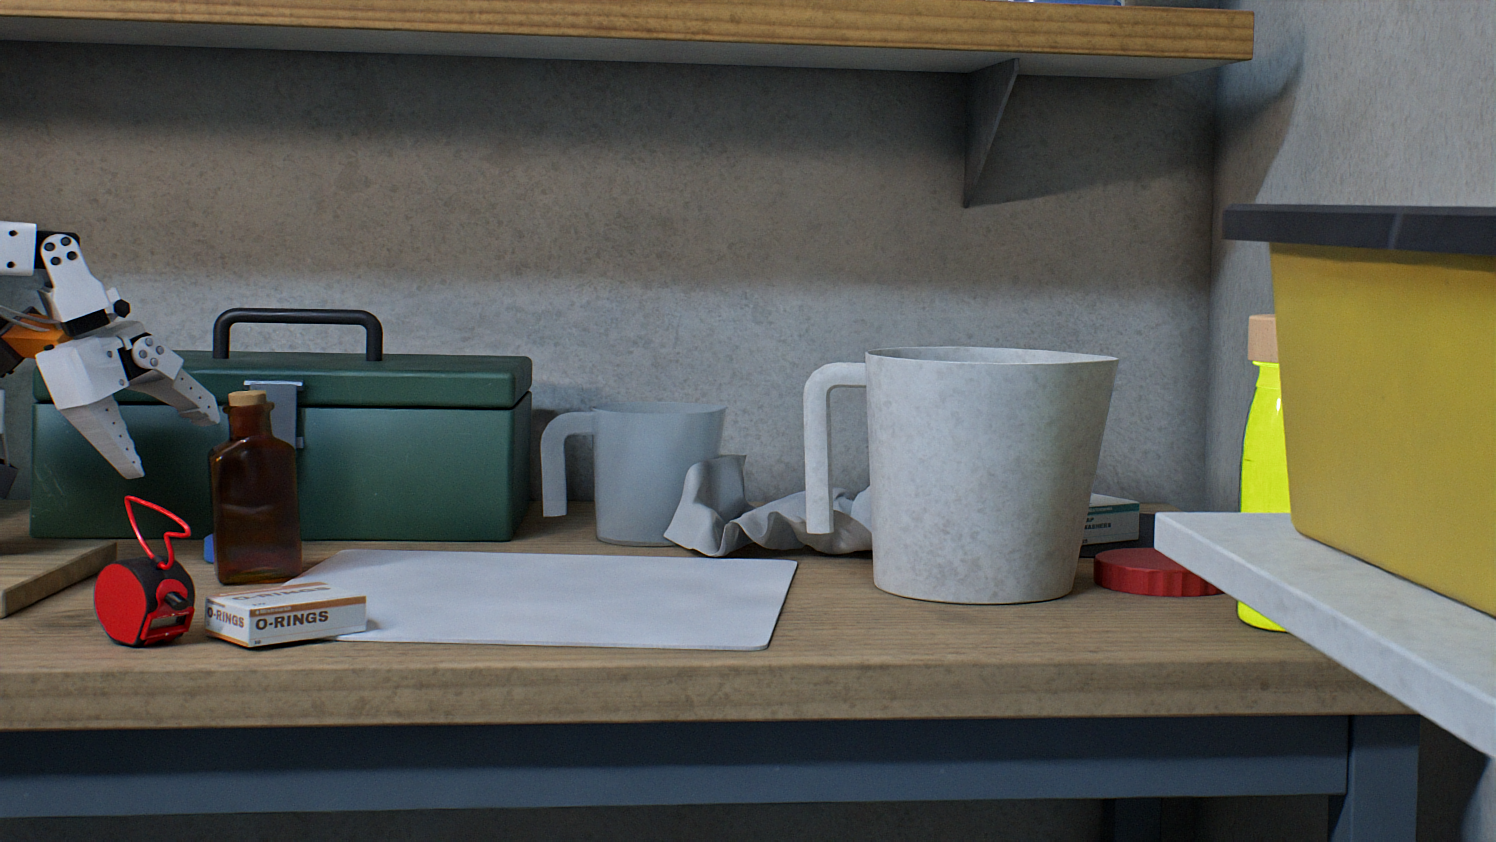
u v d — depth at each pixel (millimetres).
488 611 1266
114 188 1700
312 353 1658
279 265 1719
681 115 1763
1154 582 1385
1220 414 1793
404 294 1734
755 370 1777
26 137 1689
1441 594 770
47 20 1468
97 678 1110
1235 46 1559
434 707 1135
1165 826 1837
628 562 1447
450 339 1740
